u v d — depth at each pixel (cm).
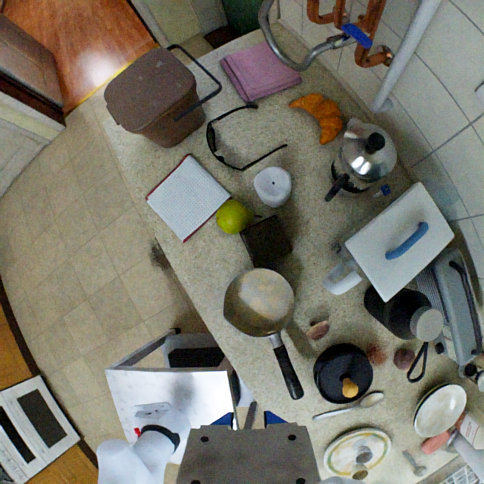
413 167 58.1
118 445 52.8
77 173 173.3
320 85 63.8
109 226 168.1
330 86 63.5
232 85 66.7
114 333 165.9
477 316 43.3
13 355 153.3
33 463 104.7
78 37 183.1
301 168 64.0
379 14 25.7
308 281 63.1
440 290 46.8
